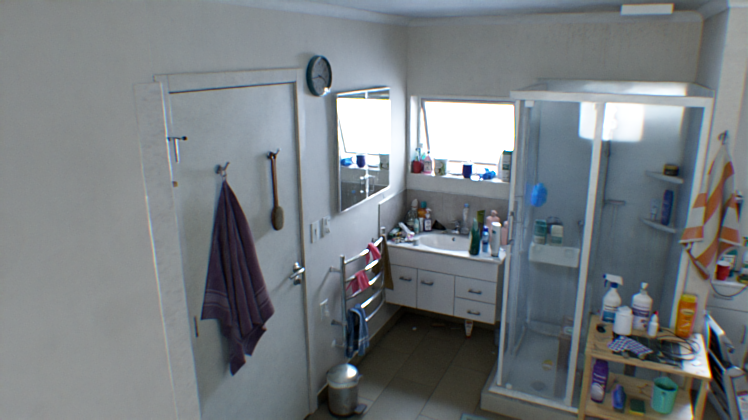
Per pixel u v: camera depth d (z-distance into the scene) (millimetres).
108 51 596
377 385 3468
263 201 2538
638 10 2707
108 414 650
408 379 3532
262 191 2522
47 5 525
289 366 2915
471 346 3934
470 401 3300
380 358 3782
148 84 651
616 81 3346
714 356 2944
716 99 2299
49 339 568
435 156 4077
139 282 674
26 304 541
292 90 2651
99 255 615
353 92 3155
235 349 2339
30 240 538
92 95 584
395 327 4216
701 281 2510
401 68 3845
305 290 2961
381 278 3756
